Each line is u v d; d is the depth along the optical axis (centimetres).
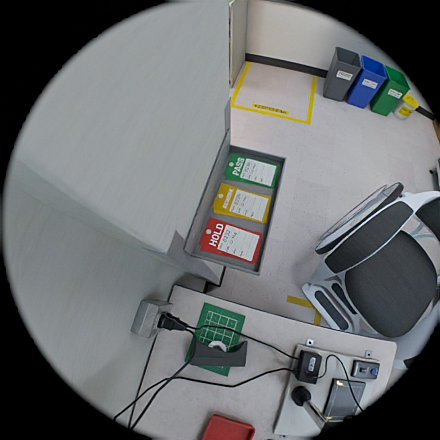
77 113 8.5
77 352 24.3
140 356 49.4
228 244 37.8
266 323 58.6
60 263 19.5
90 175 10.6
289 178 178.5
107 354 32.7
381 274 96.8
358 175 180.3
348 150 189.9
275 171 43.2
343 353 55.3
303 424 47.1
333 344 56.2
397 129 202.3
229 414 50.0
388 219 81.7
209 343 56.4
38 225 16.0
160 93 14.7
